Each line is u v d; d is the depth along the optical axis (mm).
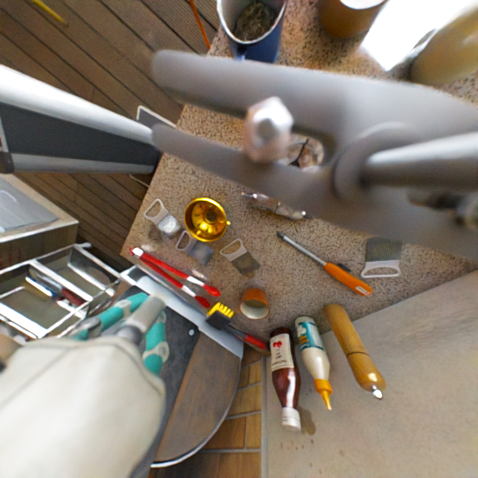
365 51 210
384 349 328
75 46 1020
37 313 1445
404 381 279
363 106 64
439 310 302
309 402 371
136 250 445
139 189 1380
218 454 439
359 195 74
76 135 535
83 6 927
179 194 358
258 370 523
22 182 1625
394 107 62
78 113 515
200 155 85
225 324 470
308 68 228
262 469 343
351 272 352
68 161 554
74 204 1617
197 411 368
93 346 74
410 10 189
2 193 1420
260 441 379
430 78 187
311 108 67
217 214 353
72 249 1707
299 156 277
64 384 61
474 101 209
